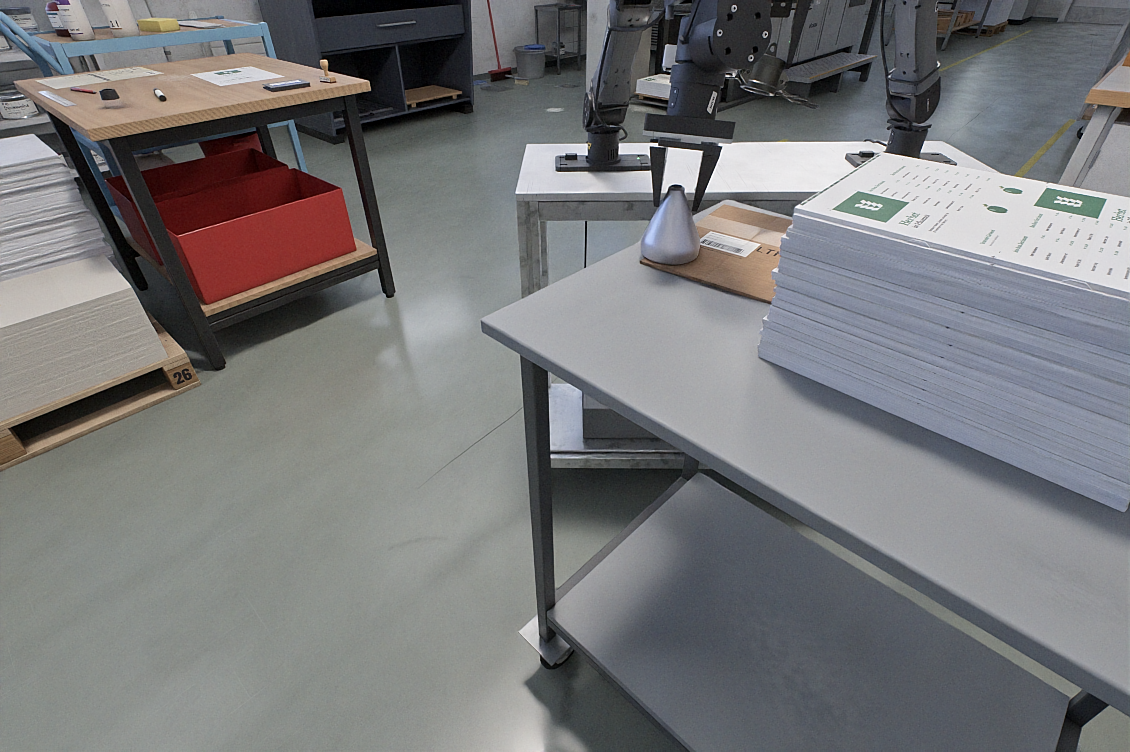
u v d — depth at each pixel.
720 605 0.999
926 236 0.444
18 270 1.738
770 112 4.758
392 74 4.359
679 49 0.635
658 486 1.534
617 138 1.097
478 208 3.137
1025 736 0.831
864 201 0.503
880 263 0.467
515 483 1.548
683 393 0.545
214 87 1.837
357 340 2.113
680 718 0.856
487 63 5.976
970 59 6.625
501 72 5.907
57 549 1.397
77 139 2.525
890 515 0.428
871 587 1.023
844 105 4.921
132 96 1.743
